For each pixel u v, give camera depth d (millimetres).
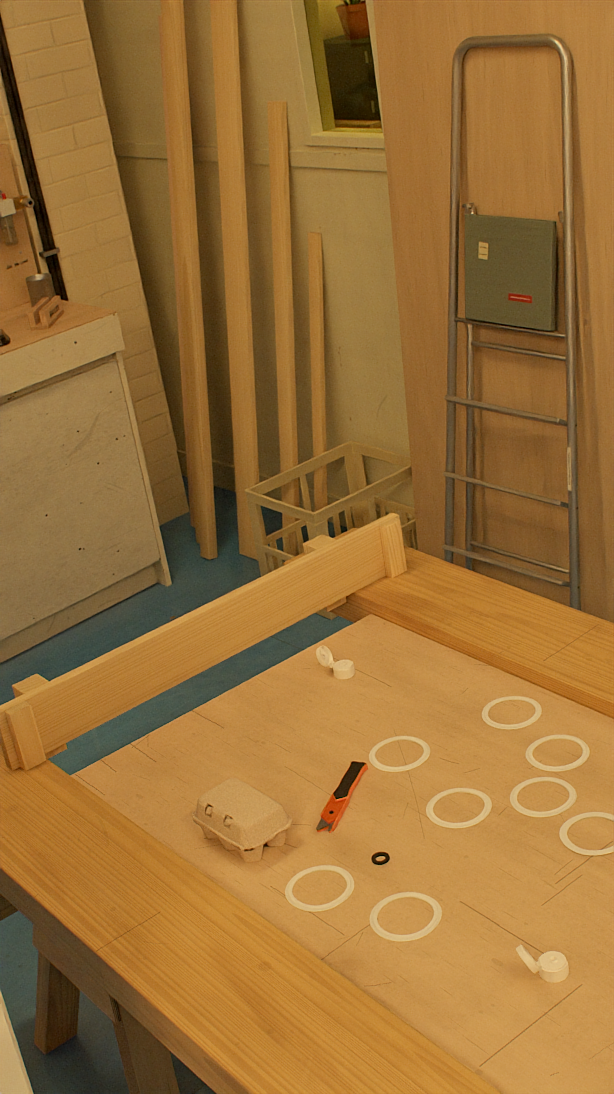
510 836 2107
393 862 2093
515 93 3407
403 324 3955
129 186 4825
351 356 4325
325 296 4303
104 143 4424
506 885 2010
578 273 3448
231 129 4126
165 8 4071
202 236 4636
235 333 4343
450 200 3601
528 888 1998
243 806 2154
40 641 4259
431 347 3904
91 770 2434
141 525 4354
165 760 2428
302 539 4382
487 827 2134
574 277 3398
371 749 2365
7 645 4183
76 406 4100
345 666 2579
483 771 2263
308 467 4327
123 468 4260
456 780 2252
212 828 2167
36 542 4112
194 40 4278
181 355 4664
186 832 2235
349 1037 1755
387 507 4489
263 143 4234
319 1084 1695
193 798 2315
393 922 1976
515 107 3421
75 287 4470
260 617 2676
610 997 1791
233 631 2643
